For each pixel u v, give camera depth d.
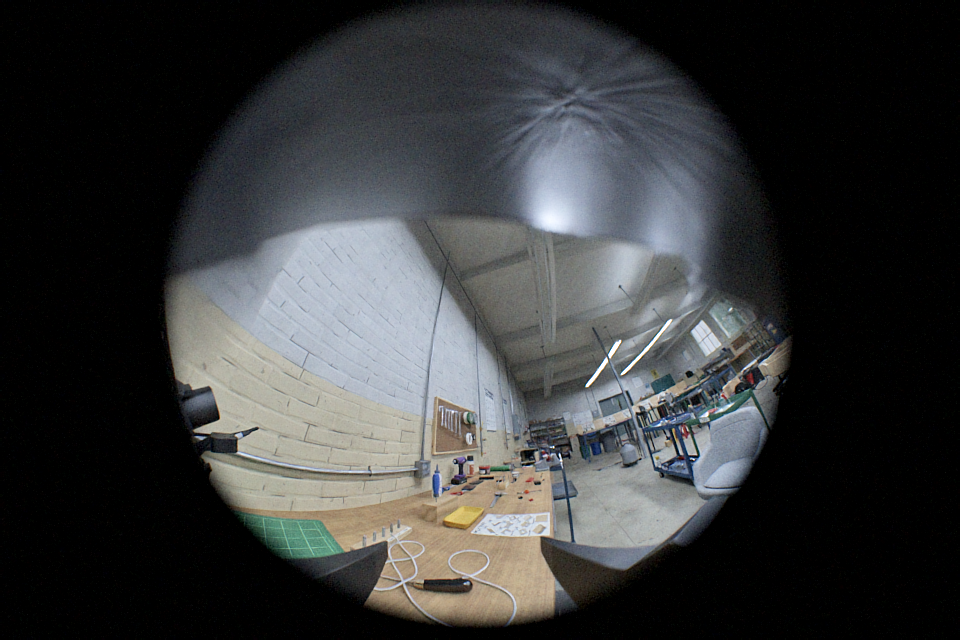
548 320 2.851
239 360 0.207
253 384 0.229
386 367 0.833
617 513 0.730
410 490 0.587
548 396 7.378
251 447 0.147
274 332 0.341
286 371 0.349
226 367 0.164
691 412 0.739
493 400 2.620
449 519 0.354
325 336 0.542
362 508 0.323
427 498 0.561
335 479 0.327
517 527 0.292
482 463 1.469
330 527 0.155
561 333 4.428
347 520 0.218
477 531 0.287
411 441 0.779
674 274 2.840
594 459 3.238
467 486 0.791
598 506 1.016
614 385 6.854
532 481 0.785
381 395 0.730
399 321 1.064
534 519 0.325
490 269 2.684
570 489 1.239
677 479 0.662
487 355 3.120
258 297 0.300
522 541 0.215
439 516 0.359
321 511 0.204
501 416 2.822
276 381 0.304
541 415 7.535
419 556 0.153
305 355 0.436
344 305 0.676
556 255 2.312
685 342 4.670
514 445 3.152
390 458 0.600
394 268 1.148
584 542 0.525
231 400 0.150
